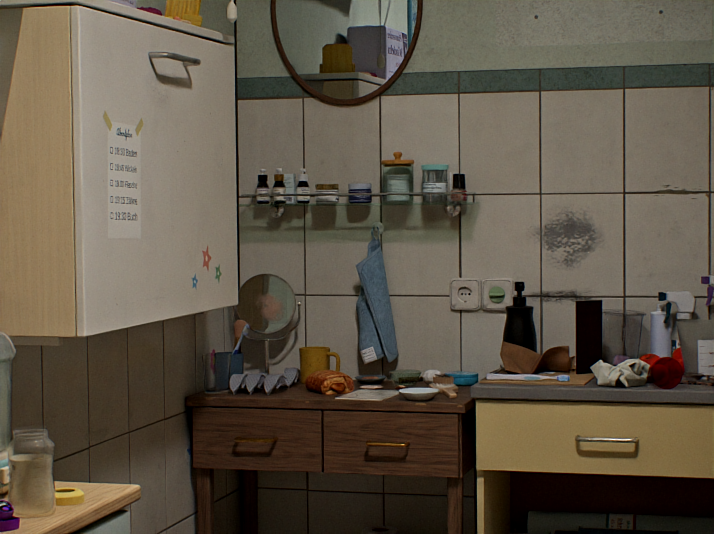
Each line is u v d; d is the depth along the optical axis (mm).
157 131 2998
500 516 3728
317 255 3969
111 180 2789
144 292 2939
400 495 3945
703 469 3365
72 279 2687
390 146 3905
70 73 2669
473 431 3646
